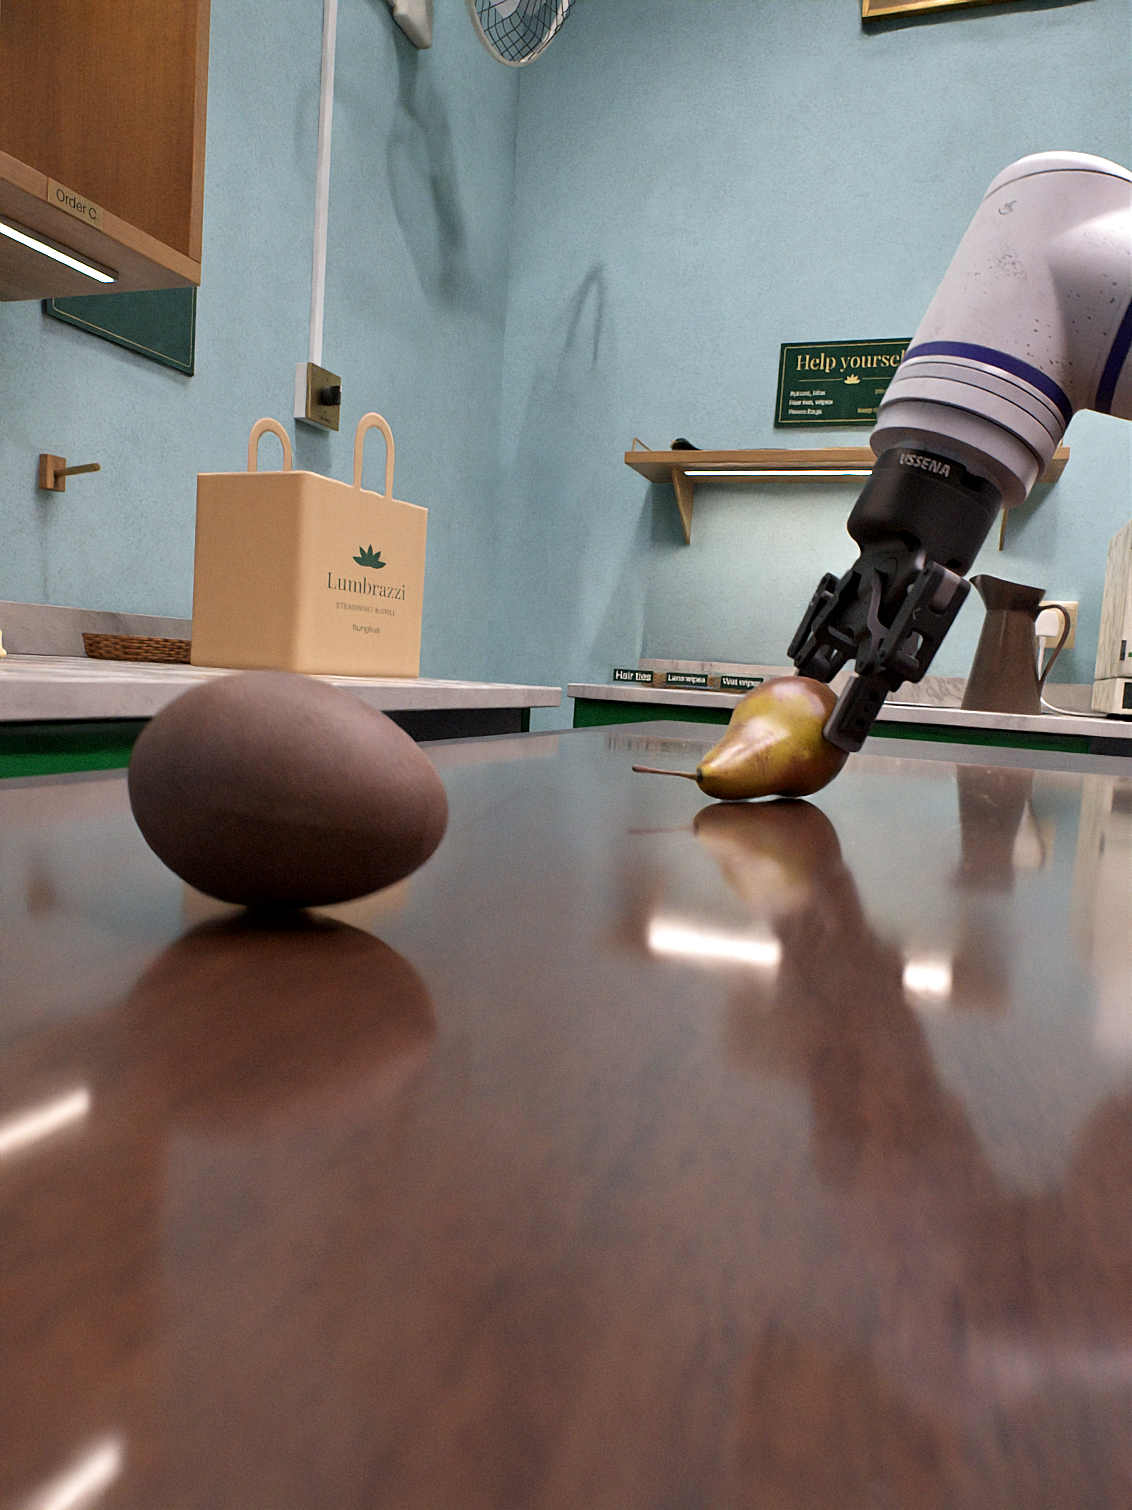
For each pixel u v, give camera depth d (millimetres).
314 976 210
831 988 225
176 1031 175
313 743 236
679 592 2263
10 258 1019
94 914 246
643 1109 156
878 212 2081
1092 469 1973
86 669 782
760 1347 102
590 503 2323
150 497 1396
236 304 1521
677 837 424
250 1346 97
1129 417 574
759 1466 86
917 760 1012
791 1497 83
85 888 271
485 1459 85
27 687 572
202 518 1156
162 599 1434
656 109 2225
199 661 1167
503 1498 81
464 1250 115
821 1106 161
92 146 1080
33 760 607
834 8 2090
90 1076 155
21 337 1188
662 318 2244
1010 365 549
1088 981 245
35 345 1206
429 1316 103
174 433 1427
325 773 235
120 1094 149
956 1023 207
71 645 1270
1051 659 1668
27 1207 118
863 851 419
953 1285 115
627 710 1867
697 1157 141
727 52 2167
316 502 1116
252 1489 81
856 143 2089
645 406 2268
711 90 2183
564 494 2343
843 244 2108
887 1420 93
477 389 2268
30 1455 83
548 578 2367
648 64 2226
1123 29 1917
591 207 2286
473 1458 85
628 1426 90
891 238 2075
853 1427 92
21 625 1200
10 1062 158
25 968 203
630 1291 110
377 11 1788
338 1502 80
